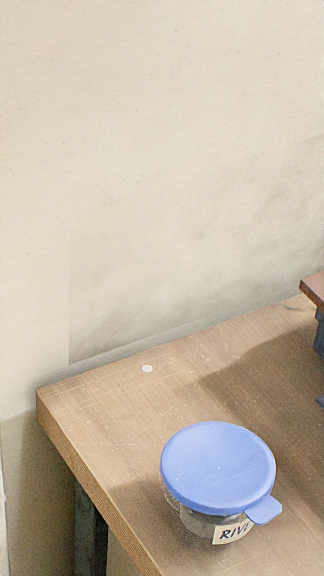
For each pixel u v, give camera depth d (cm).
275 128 82.6
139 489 80.8
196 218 85.3
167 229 84.6
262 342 92.2
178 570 75.8
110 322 89.0
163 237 85.0
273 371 89.8
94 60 70.1
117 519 80.3
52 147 73.4
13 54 66.9
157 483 81.2
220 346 91.8
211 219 86.3
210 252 89.0
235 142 81.6
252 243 90.8
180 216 84.3
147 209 82.0
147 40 71.1
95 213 79.6
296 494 80.7
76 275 83.2
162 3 69.7
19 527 103.3
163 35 71.4
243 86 78.0
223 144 81.1
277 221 90.4
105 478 81.5
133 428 85.1
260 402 87.3
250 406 86.9
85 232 80.5
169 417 86.0
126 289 87.1
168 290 89.7
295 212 90.8
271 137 83.1
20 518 102.3
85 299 85.6
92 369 92.1
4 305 81.6
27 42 66.8
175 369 89.8
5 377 87.4
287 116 82.4
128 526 78.6
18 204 75.4
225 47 74.7
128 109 74.3
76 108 72.1
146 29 70.5
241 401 87.3
